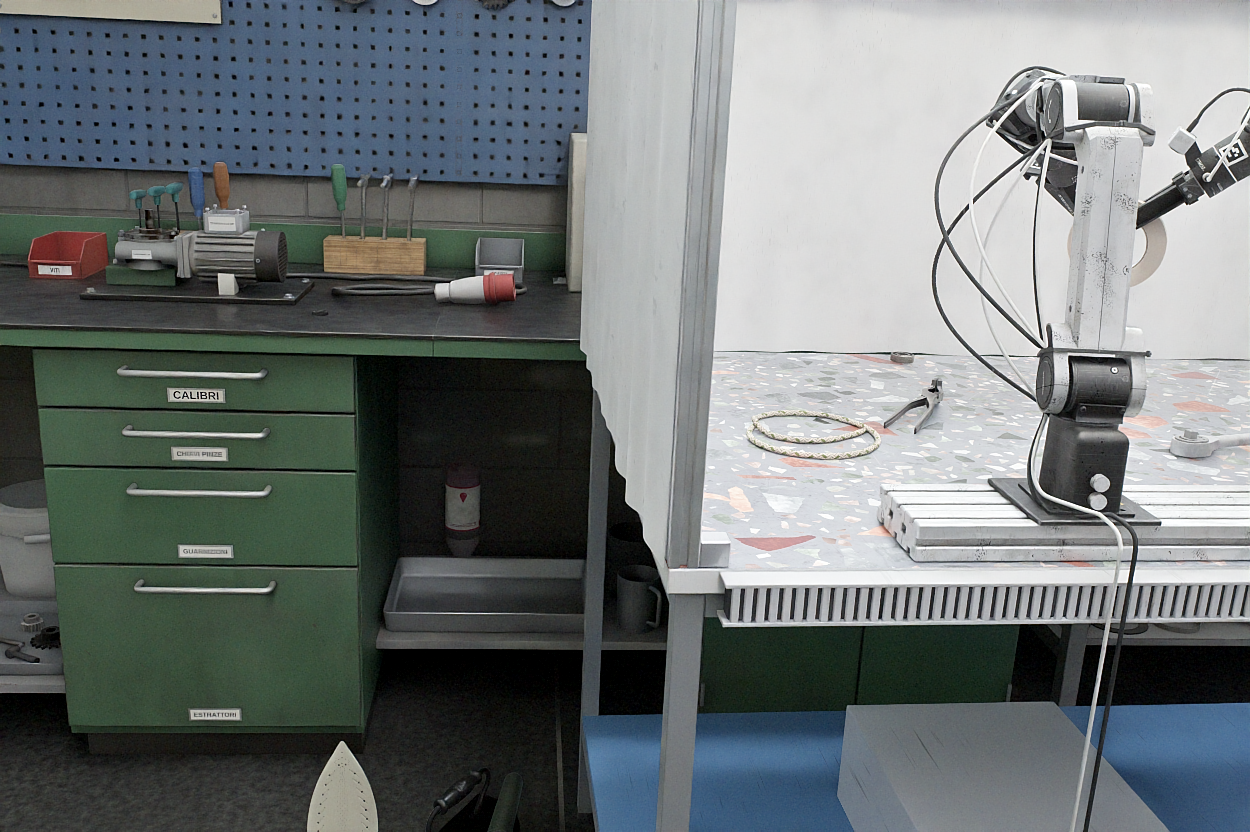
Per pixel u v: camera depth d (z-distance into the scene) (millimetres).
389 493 2688
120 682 2248
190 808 2208
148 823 2160
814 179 1978
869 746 1788
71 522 2152
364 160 2680
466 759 2404
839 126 1954
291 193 2713
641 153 1277
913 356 2008
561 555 3014
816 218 1999
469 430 2903
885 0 1901
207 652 2244
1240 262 2105
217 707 2277
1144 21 1958
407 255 2635
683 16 1023
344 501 2178
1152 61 1983
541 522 2985
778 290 2015
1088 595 1156
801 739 2110
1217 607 1176
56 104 2600
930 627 2339
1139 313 2103
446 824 2100
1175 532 1195
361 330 2082
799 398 1755
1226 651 3026
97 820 2162
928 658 2358
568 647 2536
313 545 2198
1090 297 1177
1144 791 2000
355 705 2297
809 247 2012
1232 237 2089
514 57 2641
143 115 2619
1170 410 1783
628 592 2555
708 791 1944
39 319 2053
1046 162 1208
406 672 2736
